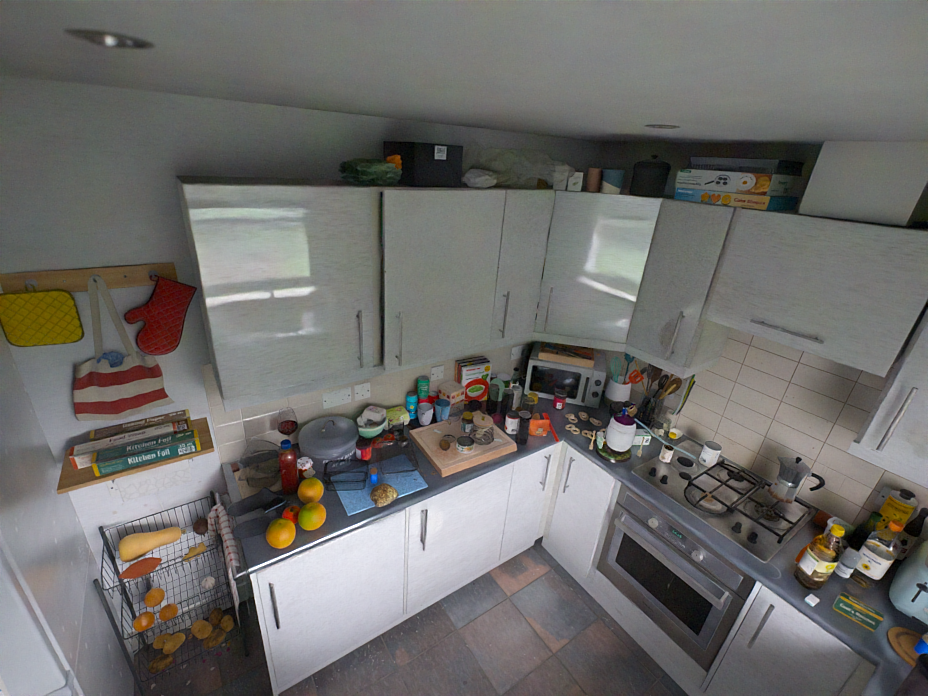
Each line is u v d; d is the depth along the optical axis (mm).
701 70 571
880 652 1330
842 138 1360
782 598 1510
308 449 1880
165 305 1523
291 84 968
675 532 1835
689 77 619
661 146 2192
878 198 1382
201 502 1906
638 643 2195
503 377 2609
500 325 2119
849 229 1410
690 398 2298
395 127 1791
